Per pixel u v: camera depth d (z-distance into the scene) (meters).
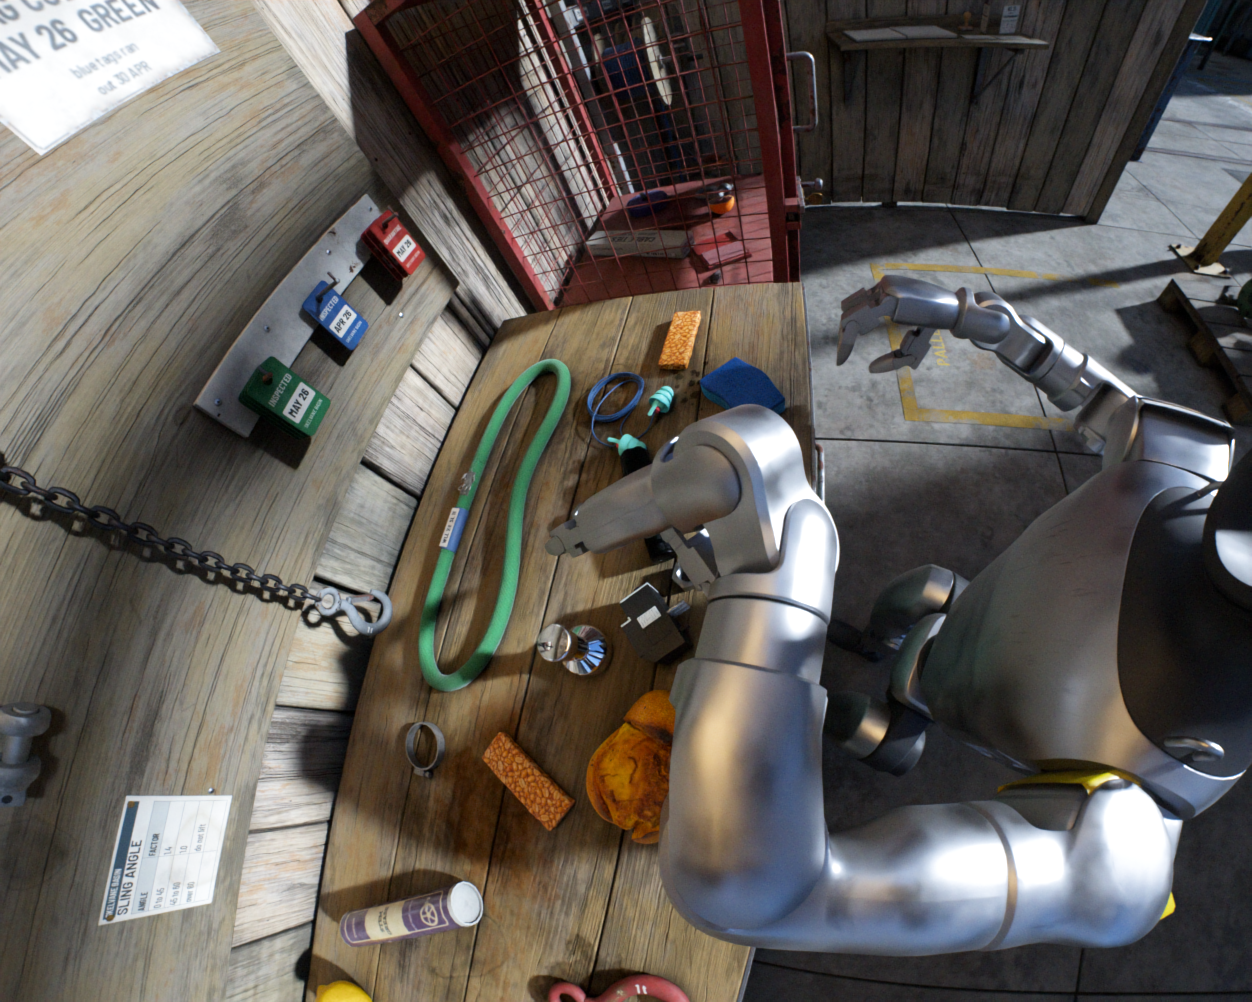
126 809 0.201
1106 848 0.084
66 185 0.142
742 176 1.020
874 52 1.162
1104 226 1.356
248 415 0.344
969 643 0.257
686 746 0.137
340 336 0.429
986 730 0.195
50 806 0.144
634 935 0.293
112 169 0.170
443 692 0.474
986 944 0.085
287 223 0.350
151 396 0.252
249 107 0.260
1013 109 1.126
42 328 0.155
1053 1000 0.453
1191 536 0.112
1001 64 0.984
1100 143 1.042
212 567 0.293
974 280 1.495
